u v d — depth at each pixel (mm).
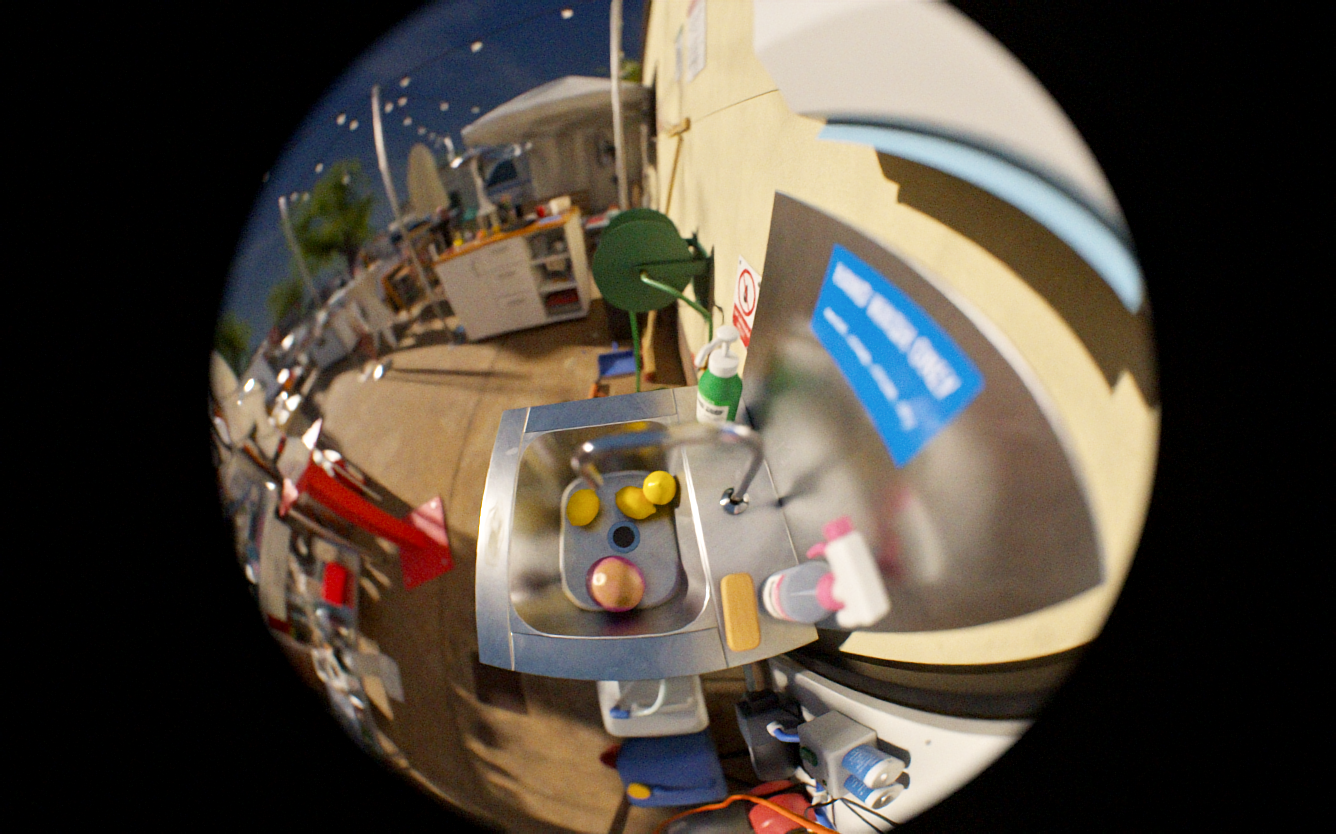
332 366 2086
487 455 1329
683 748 331
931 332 108
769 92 238
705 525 333
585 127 2684
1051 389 57
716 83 378
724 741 478
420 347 2076
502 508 330
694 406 459
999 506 64
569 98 1338
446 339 2120
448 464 1263
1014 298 76
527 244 1590
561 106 1387
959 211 95
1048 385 59
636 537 427
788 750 164
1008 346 61
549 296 2063
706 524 334
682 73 572
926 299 106
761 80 234
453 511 1083
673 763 266
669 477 413
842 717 124
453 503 1112
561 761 326
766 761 153
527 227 1456
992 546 62
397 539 731
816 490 255
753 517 338
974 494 82
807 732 121
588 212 3755
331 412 1439
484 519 316
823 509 241
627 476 502
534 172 3044
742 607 237
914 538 122
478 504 1133
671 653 225
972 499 83
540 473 427
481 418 1498
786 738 157
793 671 279
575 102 1392
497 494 344
